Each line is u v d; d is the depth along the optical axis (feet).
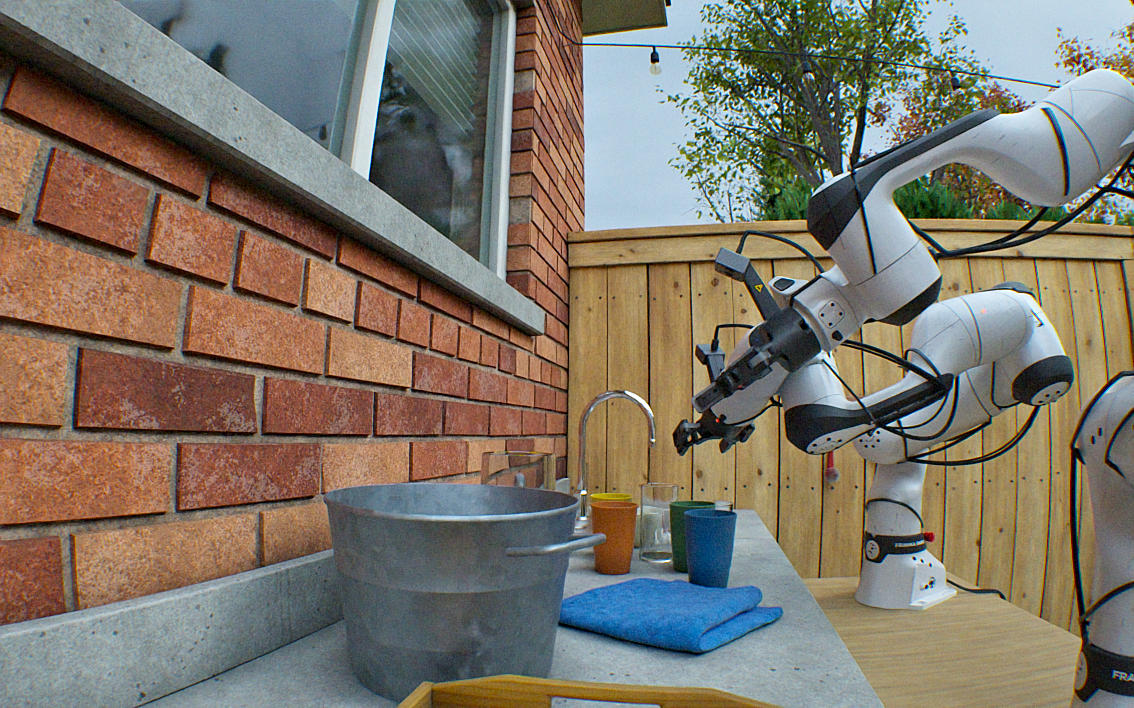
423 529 1.380
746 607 2.066
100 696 1.002
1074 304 4.621
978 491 4.772
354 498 1.909
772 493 5.438
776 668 1.608
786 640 1.847
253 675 1.447
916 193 8.510
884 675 1.990
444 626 1.384
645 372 5.986
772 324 2.116
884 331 5.294
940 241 5.151
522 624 1.474
